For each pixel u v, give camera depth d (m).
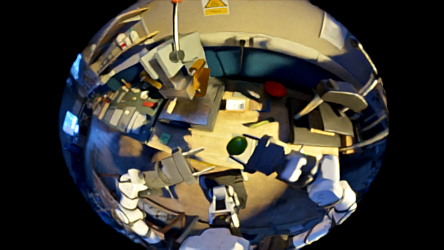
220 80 0.714
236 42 0.419
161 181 0.182
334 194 0.053
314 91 0.392
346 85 0.167
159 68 0.296
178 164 0.217
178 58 0.274
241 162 0.236
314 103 0.335
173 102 0.462
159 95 0.743
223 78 0.723
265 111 0.634
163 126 0.646
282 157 0.184
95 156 1.327
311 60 0.390
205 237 0.145
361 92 0.114
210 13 0.258
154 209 0.780
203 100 0.608
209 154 0.546
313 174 0.114
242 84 0.756
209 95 0.622
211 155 0.543
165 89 0.434
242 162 0.234
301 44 0.321
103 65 0.352
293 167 0.093
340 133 0.280
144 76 0.356
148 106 0.741
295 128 0.495
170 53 0.257
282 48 0.406
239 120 0.624
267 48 0.445
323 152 0.465
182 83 0.439
